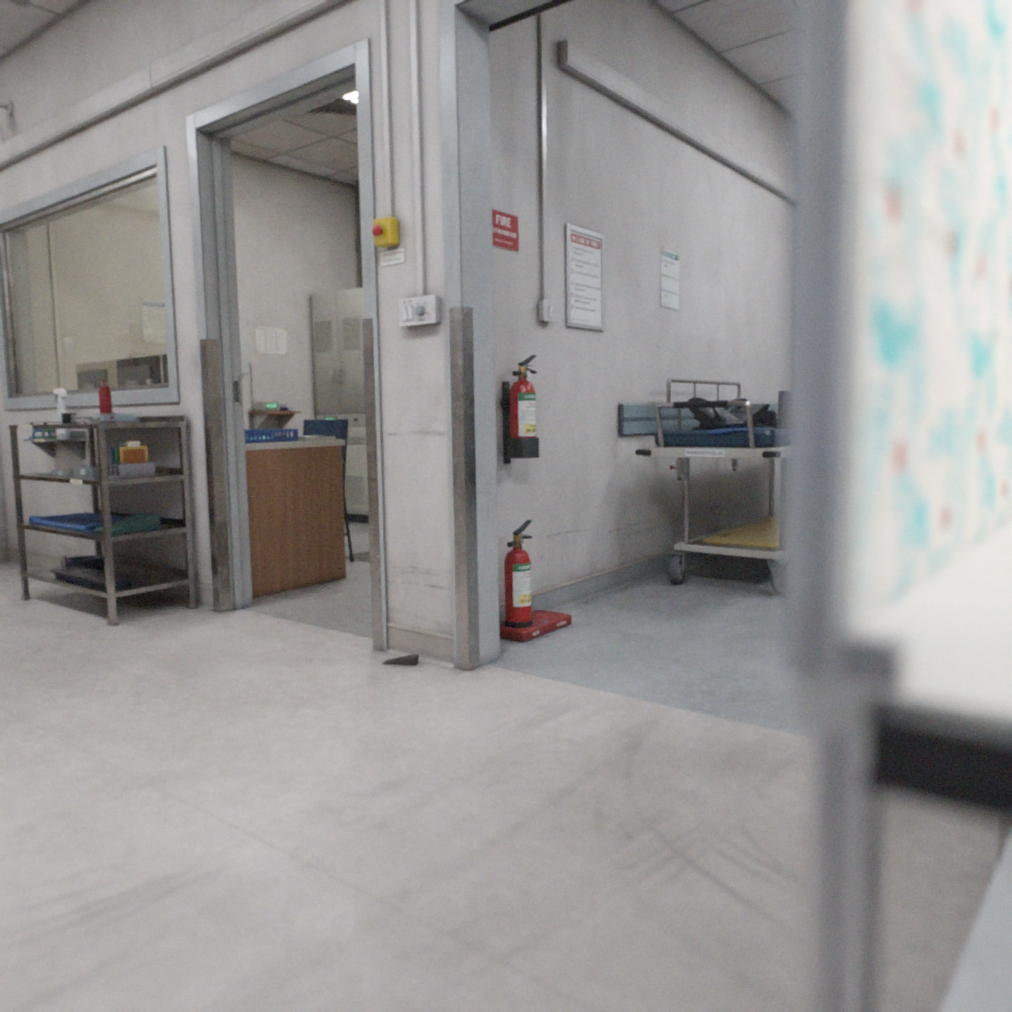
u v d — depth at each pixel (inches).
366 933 53.91
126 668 112.79
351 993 48.30
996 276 37.45
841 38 17.32
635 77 155.63
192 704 98.02
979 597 26.37
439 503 110.38
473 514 108.23
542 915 55.53
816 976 19.88
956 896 56.90
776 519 195.86
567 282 140.01
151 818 70.02
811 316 18.22
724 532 176.11
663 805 70.81
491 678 105.87
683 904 56.50
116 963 51.33
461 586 108.52
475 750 83.14
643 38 157.33
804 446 18.57
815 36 17.65
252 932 54.21
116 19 149.50
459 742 85.25
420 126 106.31
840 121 17.48
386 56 108.51
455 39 101.42
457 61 101.80
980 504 37.21
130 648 122.72
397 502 115.35
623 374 157.40
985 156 34.09
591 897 57.50
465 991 48.31
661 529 173.18
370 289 114.28
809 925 19.88
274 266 258.40
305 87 120.02
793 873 60.07
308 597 155.78
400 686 103.32
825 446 18.53
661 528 173.15
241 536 147.32
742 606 142.76
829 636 18.58
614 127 150.48
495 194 124.21
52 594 162.41
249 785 76.03
